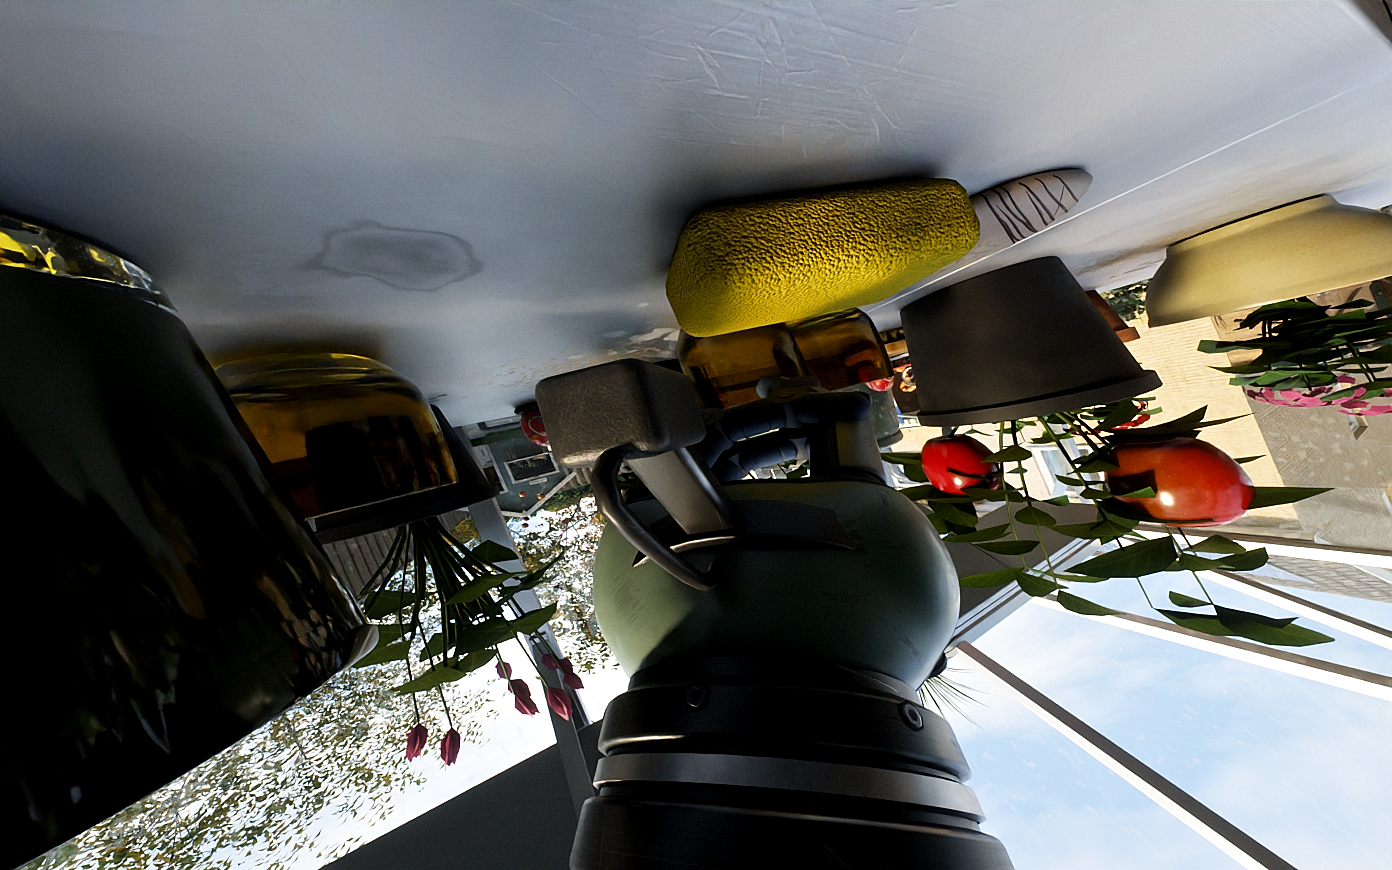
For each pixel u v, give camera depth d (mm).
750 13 67
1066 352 305
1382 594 7125
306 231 92
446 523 6112
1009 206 164
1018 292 316
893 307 382
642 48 68
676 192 112
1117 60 102
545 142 83
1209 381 5467
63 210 72
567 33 63
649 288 179
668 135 90
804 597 68
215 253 92
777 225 118
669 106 82
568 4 59
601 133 85
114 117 59
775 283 123
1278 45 113
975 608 514
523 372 277
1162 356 5757
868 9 71
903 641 66
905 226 127
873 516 84
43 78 52
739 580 72
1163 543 325
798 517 80
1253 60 117
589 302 178
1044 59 95
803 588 69
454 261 119
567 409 52
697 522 77
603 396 50
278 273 104
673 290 153
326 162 75
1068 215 225
